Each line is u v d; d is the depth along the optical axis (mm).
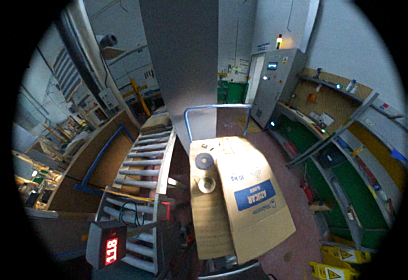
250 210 268
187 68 347
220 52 1551
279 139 1265
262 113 1641
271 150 1366
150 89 1840
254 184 359
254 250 128
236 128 1846
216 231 260
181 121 666
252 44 1253
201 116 667
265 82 1229
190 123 704
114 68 884
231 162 463
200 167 537
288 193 754
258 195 314
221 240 222
